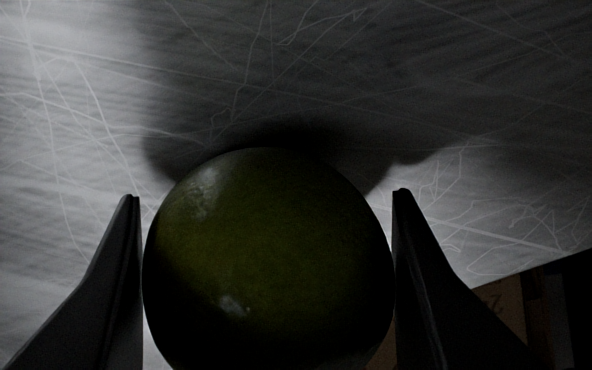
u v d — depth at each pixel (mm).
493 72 281
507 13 271
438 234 311
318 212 270
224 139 292
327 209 271
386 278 276
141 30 273
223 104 286
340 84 282
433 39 275
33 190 301
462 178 300
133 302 275
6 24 272
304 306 265
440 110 287
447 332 250
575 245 314
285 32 274
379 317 275
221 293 265
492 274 319
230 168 276
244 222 267
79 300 258
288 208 269
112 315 256
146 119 288
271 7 270
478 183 301
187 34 274
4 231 309
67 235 310
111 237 275
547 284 1754
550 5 270
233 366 269
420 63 279
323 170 279
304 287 265
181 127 290
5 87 282
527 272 1425
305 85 283
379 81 282
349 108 287
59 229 309
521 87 283
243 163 276
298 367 270
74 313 255
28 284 321
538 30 274
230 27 273
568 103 286
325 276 266
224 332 266
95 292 260
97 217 307
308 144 293
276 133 291
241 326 265
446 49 277
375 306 273
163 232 276
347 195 277
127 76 281
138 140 292
